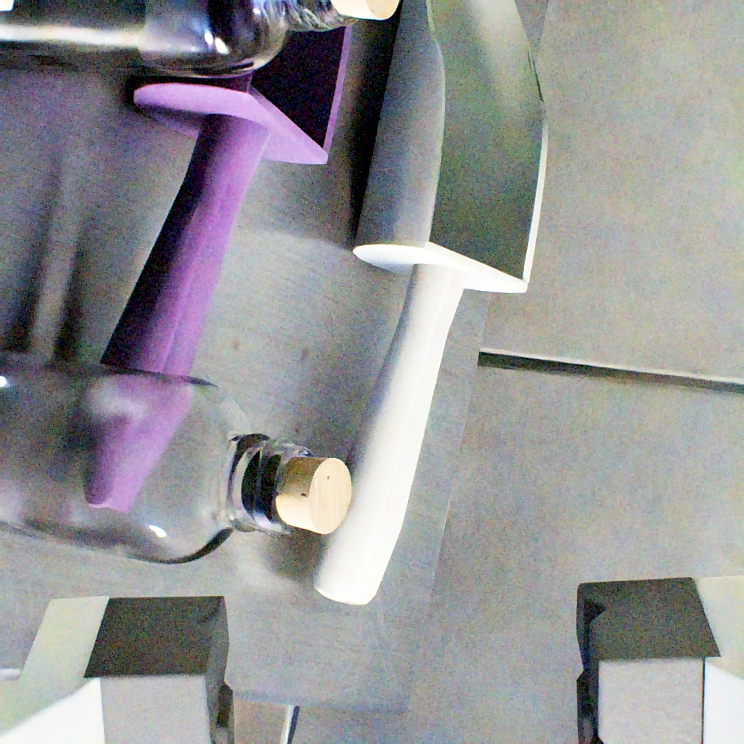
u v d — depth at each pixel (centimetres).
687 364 65.8
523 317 69.4
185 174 47.8
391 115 53.5
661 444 65.6
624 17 69.8
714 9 68.0
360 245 53.5
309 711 70.5
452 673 67.8
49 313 44.0
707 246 66.3
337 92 47.2
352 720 69.5
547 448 67.8
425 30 53.1
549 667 66.0
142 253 46.7
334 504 36.7
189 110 44.8
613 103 69.3
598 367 67.5
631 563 65.3
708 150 67.0
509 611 67.2
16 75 42.1
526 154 56.7
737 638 14.3
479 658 67.4
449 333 60.8
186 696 14.2
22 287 43.1
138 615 15.1
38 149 43.0
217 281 45.0
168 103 44.6
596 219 68.7
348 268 55.1
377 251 53.5
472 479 69.0
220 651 15.3
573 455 67.2
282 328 52.4
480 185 57.3
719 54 67.6
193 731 14.3
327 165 53.5
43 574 44.9
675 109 68.0
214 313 49.6
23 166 42.6
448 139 57.4
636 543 65.3
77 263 44.6
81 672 14.2
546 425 68.0
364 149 55.1
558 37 71.0
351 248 55.1
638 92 68.9
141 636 14.7
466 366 62.1
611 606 14.9
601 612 15.0
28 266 43.2
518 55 57.6
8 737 13.2
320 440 54.8
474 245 57.0
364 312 56.1
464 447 69.5
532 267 69.6
